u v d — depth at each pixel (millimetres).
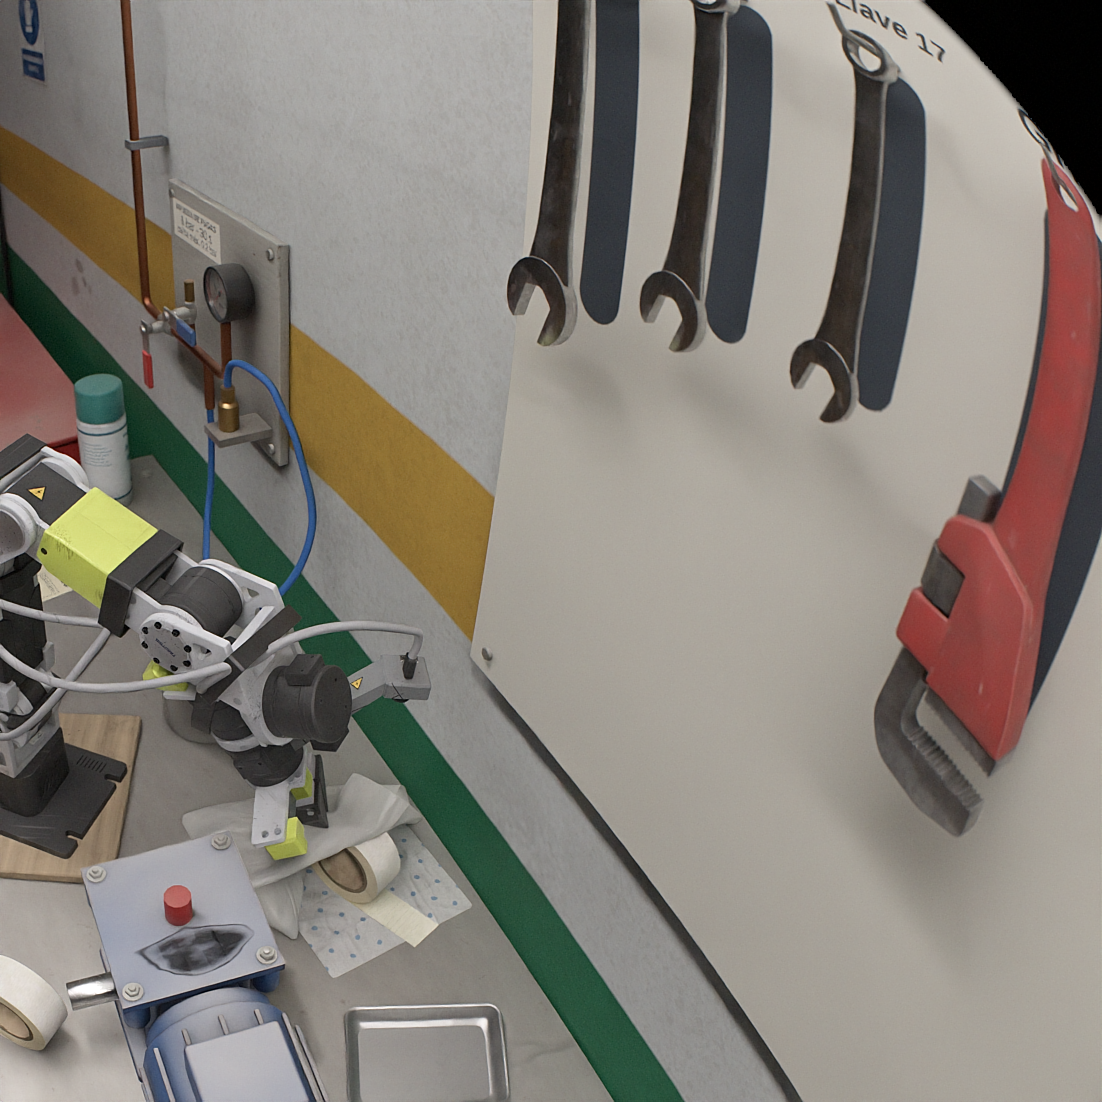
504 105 548
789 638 497
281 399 987
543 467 664
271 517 1209
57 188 1530
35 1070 918
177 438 1423
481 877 1003
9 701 954
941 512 359
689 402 505
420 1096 879
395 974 965
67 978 979
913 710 381
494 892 986
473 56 546
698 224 392
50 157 1504
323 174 800
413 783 1087
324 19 673
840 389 355
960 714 336
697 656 581
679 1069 752
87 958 992
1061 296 199
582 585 672
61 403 1647
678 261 417
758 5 290
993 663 310
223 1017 780
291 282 942
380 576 1003
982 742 327
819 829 515
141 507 1458
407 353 805
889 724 388
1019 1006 372
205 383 1127
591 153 479
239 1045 734
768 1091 641
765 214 383
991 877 385
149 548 792
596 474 613
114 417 1343
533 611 740
